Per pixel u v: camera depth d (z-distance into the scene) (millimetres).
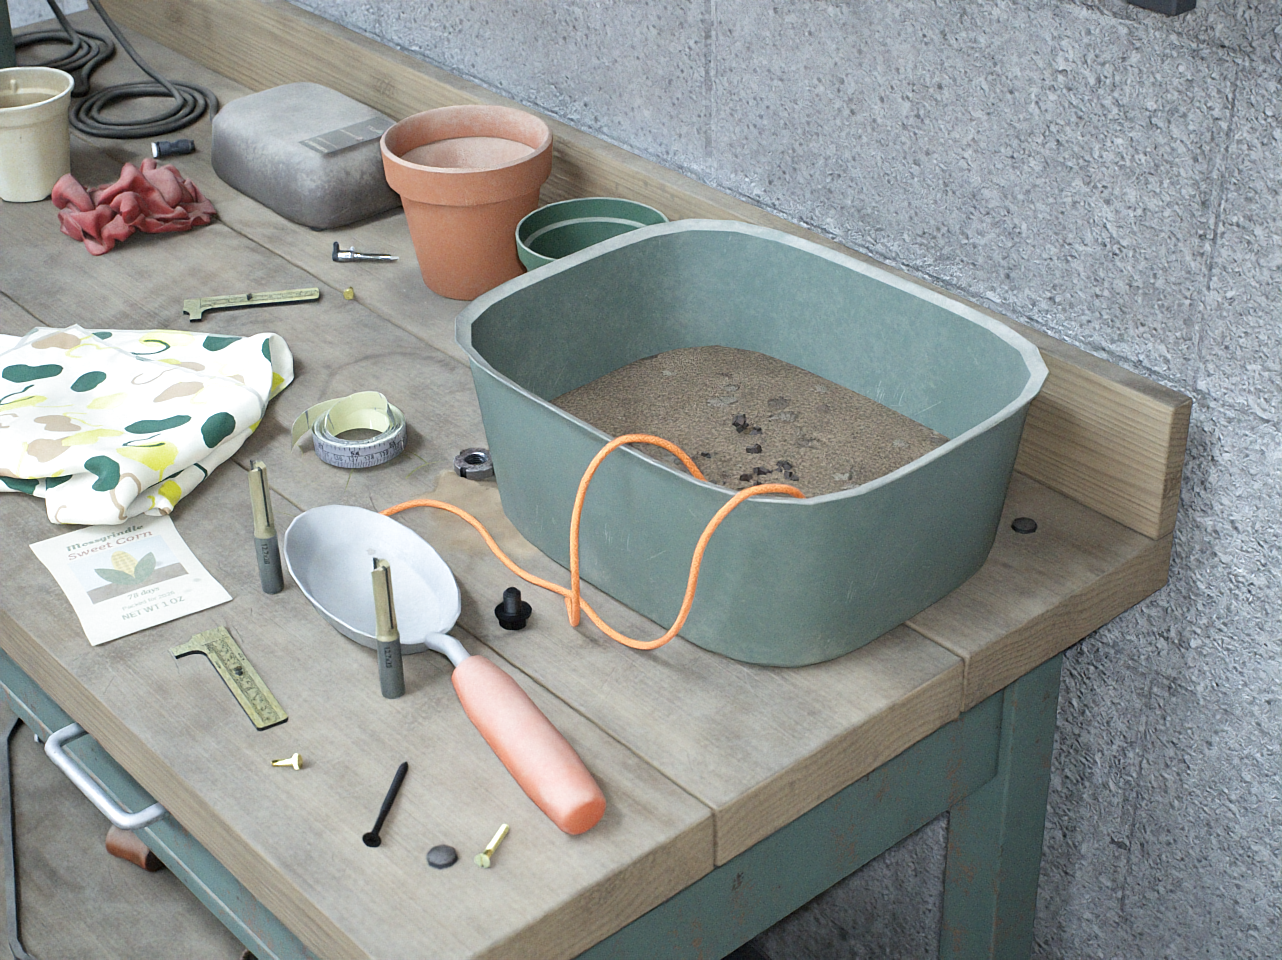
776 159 1392
